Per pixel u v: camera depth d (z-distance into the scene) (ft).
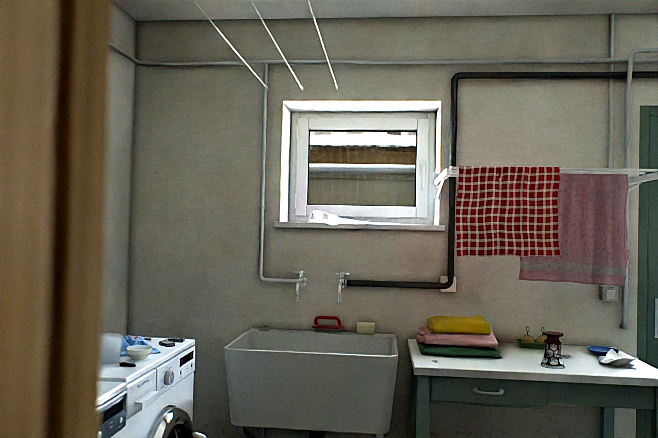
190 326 9.681
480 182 7.733
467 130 9.293
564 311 9.080
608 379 7.095
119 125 9.346
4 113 0.472
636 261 8.989
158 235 9.771
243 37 9.699
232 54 9.712
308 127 10.331
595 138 9.091
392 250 9.371
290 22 9.624
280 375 7.782
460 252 7.722
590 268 8.247
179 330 9.698
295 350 9.169
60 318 0.692
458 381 7.339
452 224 9.123
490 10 9.083
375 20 9.482
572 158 9.120
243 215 9.632
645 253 8.984
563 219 8.291
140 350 5.972
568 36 9.167
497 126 9.247
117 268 9.383
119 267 9.453
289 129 10.286
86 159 0.717
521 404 7.256
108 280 9.083
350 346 9.092
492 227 7.637
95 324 0.733
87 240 0.720
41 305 0.529
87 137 0.718
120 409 5.078
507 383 7.278
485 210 7.675
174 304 9.717
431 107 9.819
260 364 7.799
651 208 9.003
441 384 7.360
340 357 7.680
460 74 9.160
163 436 5.942
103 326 8.951
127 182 9.681
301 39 9.599
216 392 9.611
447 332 8.243
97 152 0.733
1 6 0.465
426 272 9.309
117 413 5.022
